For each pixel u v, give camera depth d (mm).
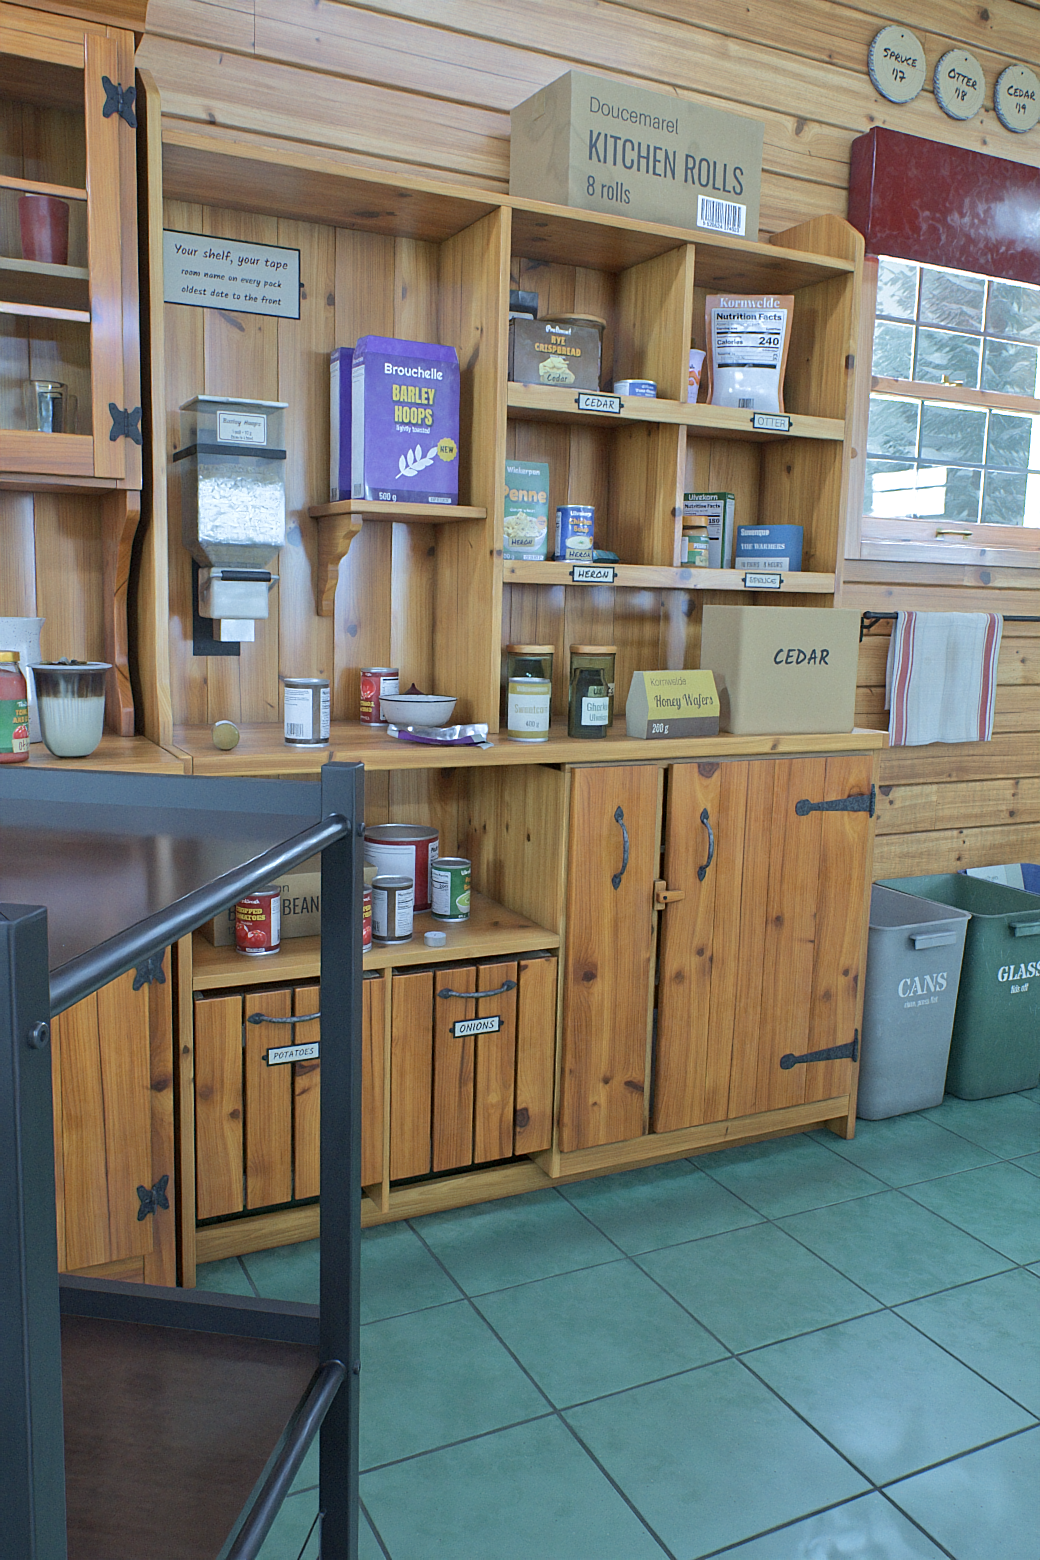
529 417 2529
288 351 2321
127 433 1904
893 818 3210
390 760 2040
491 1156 2268
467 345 2325
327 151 2317
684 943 2374
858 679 3089
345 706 2472
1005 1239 2270
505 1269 2124
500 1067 2250
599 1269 2132
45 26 1780
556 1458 1661
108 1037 1849
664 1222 2299
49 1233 467
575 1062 2298
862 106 2849
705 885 2377
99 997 1834
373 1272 2104
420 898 2394
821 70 2785
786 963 2498
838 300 2586
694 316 2708
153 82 1926
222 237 2237
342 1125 876
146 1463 801
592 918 2270
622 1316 1994
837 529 2618
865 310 2911
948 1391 1825
